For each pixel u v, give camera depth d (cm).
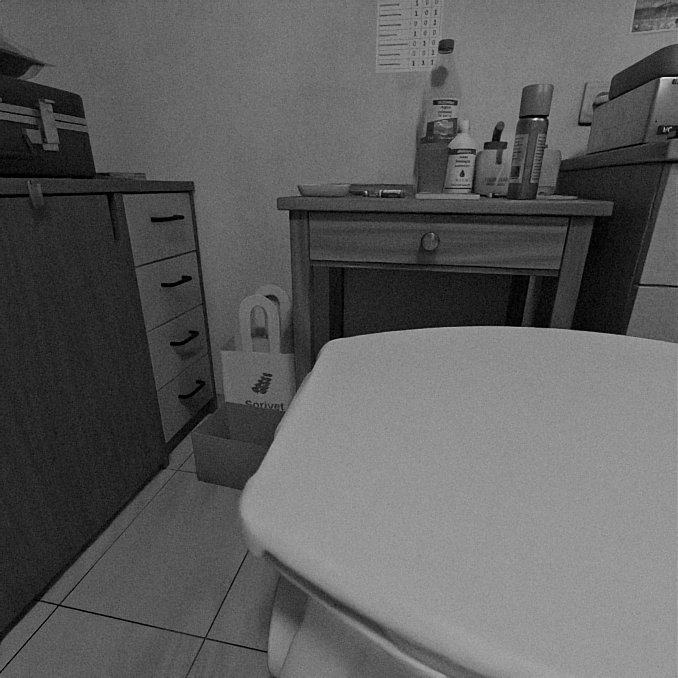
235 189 114.8
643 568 21.0
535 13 88.6
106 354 88.1
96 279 83.8
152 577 82.2
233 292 126.2
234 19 100.1
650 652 17.3
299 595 46.5
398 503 25.7
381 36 95.4
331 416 35.6
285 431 33.7
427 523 24.1
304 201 71.9
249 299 109.5
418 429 33.2
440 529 23.7
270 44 100.5
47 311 73.2
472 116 97.6
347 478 28.0
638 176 61.8
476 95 96.0
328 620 36.3
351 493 26.6
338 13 95.6
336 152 106.3
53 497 77.3
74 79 112.8
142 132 114.3
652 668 16.8
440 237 71.3
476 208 67.0
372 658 40.8
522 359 46.1
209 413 141.4
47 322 73.3
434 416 35.0
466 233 70.3
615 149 74.6
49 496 76.4
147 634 71.7
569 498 25.7
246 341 114.1
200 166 114.5
